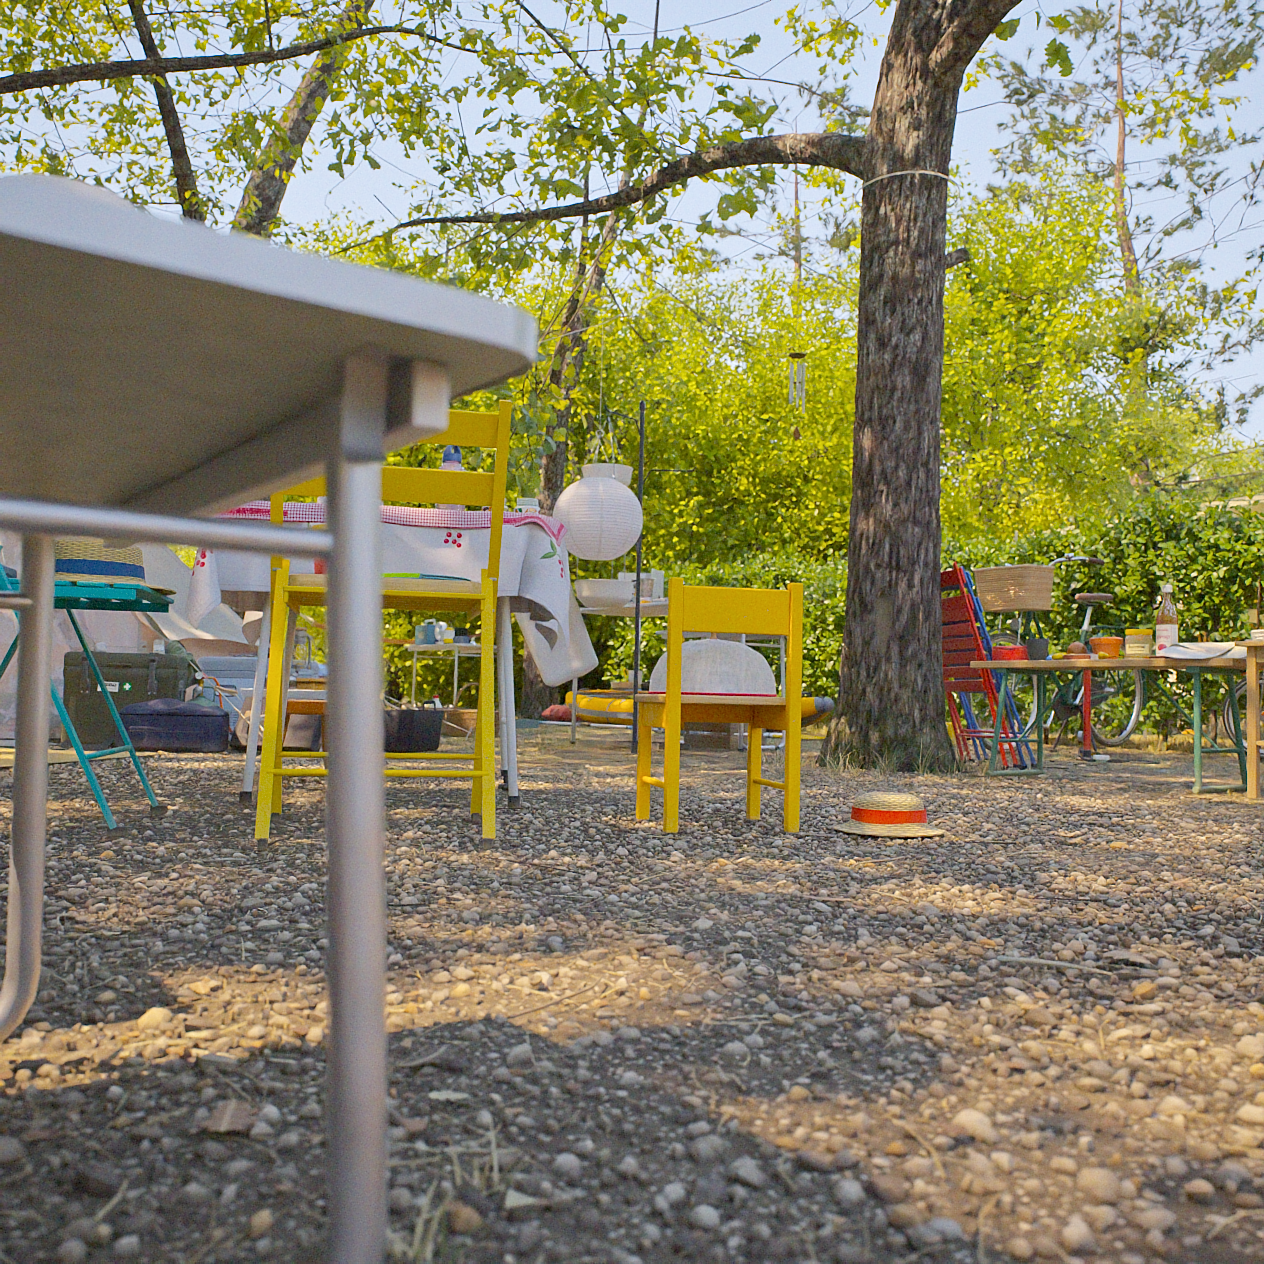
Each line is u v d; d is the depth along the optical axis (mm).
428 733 5460
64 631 5787
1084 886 1826
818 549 14178
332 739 459
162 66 7602
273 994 1045
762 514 14116
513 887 1657
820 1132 760
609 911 1507
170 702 5053
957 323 13685
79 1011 989
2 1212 614
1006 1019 1006
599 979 1109
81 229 353
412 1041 929
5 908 1418
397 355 459
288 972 1157
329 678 463
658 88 5573
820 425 13596
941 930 1460
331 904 455
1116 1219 640
